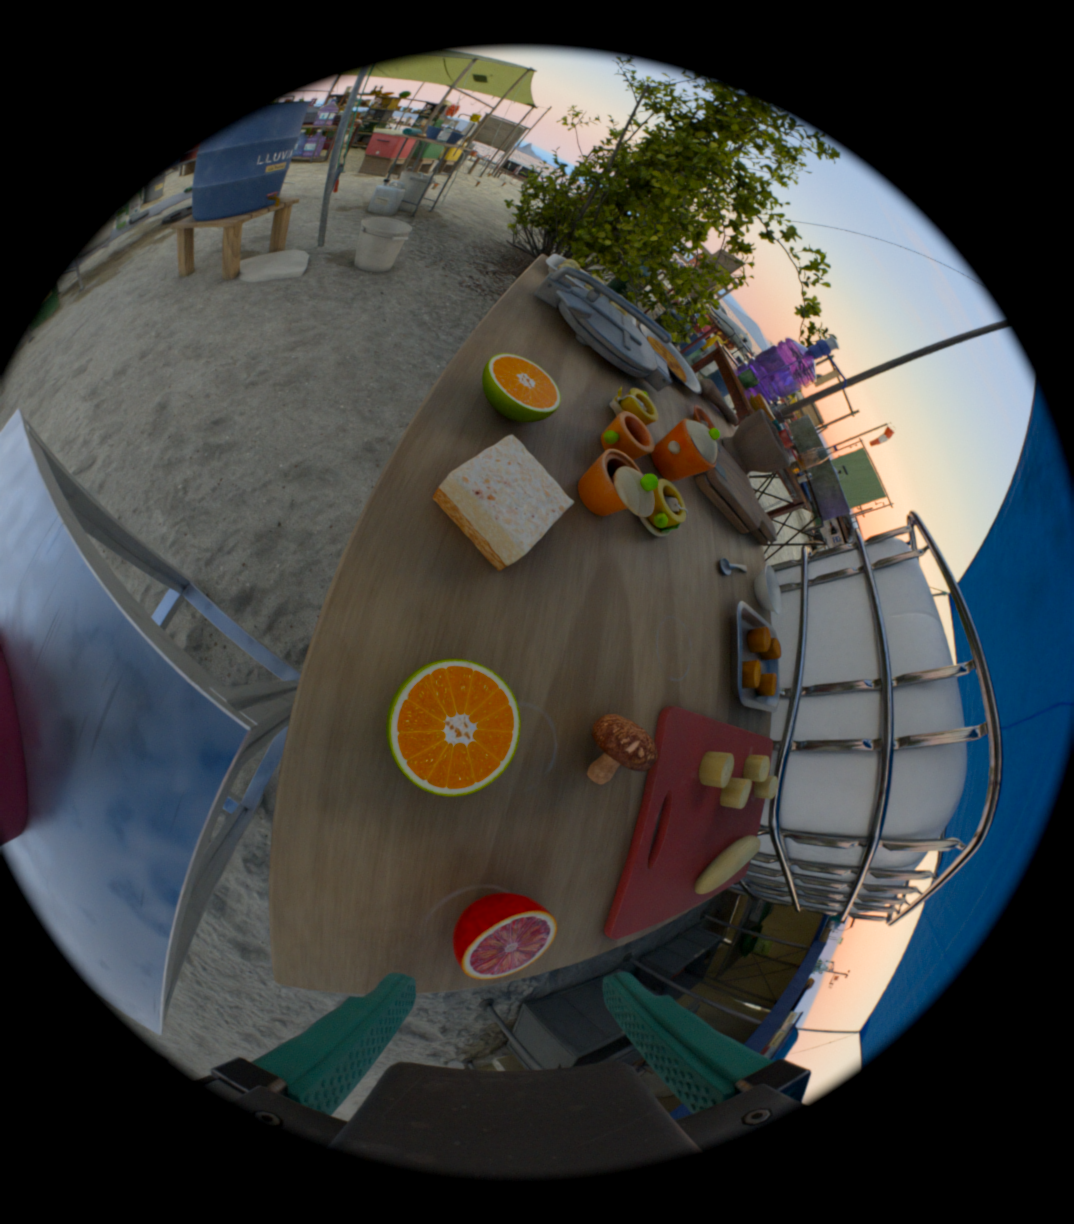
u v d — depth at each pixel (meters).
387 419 0.956
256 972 0.369
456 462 0.234
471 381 0.257
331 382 0.861
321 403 0.837
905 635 0.381
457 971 0.152
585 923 0.215
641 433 0.326
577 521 0.287
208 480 0.628
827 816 0.346
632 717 0.280
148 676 0.102
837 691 0.456
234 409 0.672
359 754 0.166
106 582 0.093
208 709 0.120
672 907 0.259
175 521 0.566
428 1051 0.482
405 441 0.215
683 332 1.531
